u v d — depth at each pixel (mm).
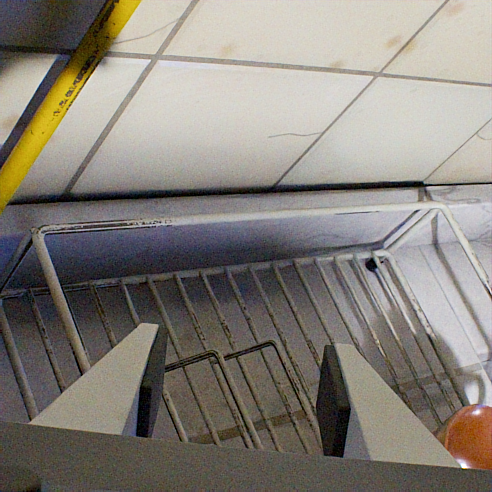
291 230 591
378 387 156
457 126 607
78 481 88
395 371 633
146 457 95
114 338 491
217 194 553
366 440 132
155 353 165
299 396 463
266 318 596
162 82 425
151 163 488
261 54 437
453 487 96
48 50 373
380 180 636
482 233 770
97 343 515
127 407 135
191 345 550
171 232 521
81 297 527
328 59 466
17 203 468
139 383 147
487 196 712
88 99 413
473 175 701
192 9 388
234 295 592
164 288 564
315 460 99
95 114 426
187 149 490
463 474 99
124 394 140
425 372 649
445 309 702
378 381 160
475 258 604
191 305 533
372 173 619
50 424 126
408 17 460
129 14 338
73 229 437
